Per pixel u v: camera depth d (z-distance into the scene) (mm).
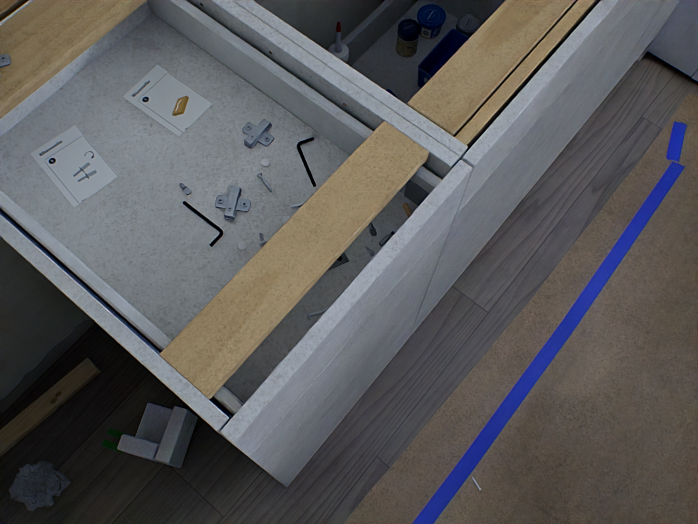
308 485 1464
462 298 1639
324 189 759
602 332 1610
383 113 800
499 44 844
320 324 698
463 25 1698
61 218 840
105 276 811
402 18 1808
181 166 872
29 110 899
